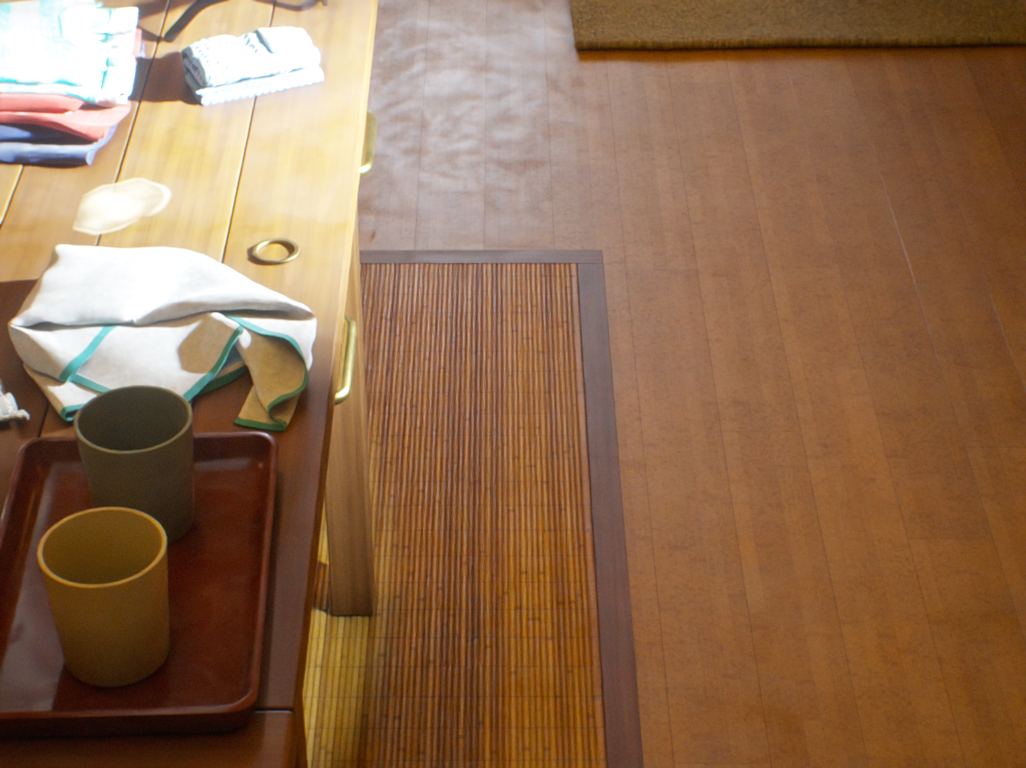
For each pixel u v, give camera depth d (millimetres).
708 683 2151
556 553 2324
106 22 1682
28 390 1302
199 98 1614
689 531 2355
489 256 2839
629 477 2436
